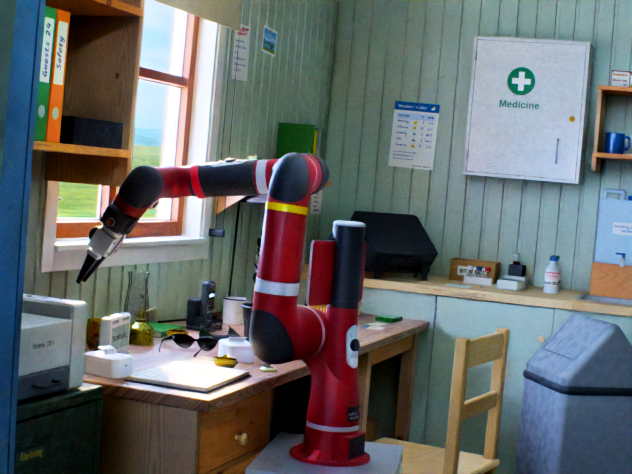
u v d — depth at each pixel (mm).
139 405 2710
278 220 2778
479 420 4603
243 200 4286
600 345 3996
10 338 2081
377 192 5316
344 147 5363
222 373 2937
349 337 2923
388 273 5096
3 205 2022
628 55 4924
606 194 4862
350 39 5335
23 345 2390
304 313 2894
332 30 5318
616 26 4945
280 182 2783
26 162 2079
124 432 2725
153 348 3323
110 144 2995
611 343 4005
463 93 5167
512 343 4553
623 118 4939
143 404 2706
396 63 5265
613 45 4951
